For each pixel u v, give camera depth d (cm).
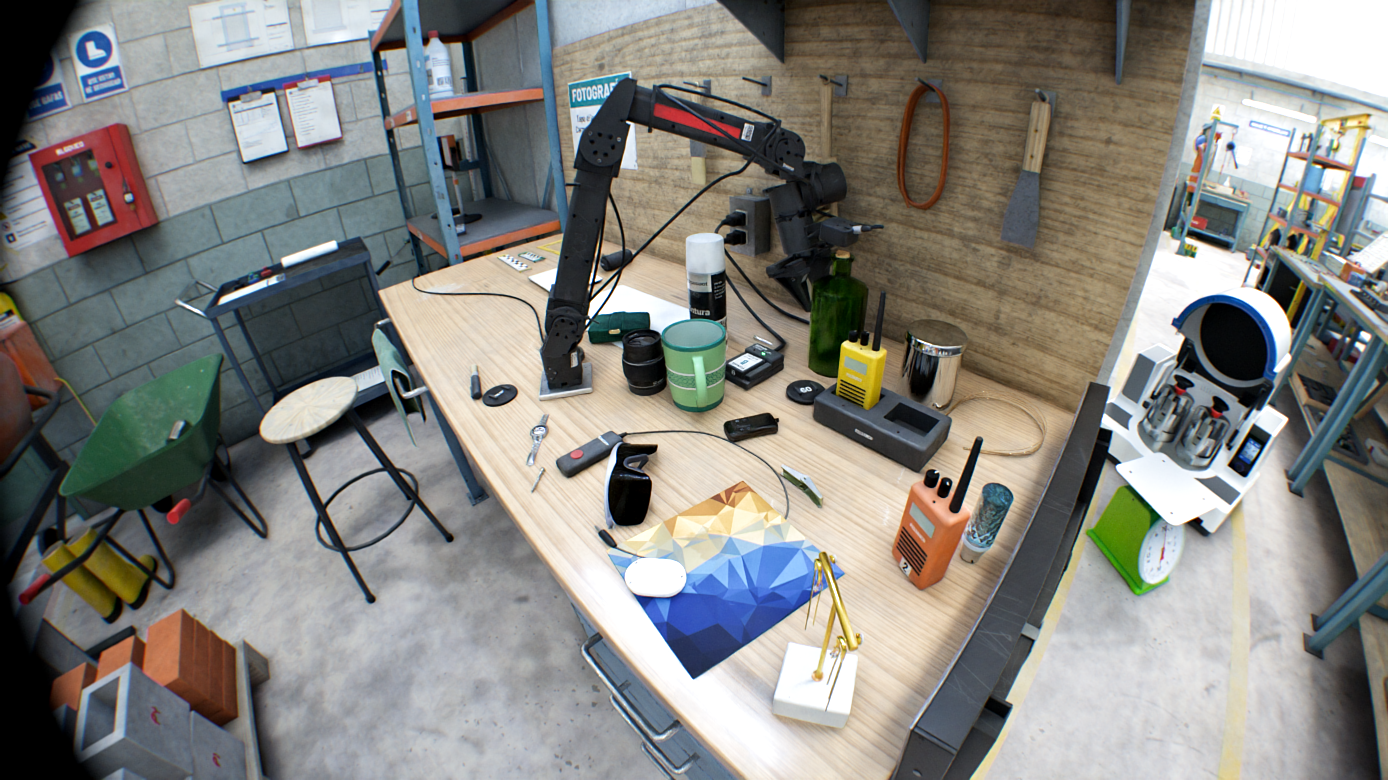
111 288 113.9
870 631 39.5
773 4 69.6
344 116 172.2
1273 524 135.8
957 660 28.2
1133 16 39.8
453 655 109.8
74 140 80.0
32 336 83.6
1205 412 151.9
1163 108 42.4
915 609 41.1
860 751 30.4
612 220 137.3
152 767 39.6
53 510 108.4
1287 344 123.8
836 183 67.7
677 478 56.7
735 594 42.9
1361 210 217.2
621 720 100.2
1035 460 58.2
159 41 96.4
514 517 50.7
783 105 81.4
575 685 107.1
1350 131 385.3
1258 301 125.8
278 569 123.2
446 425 143.4
